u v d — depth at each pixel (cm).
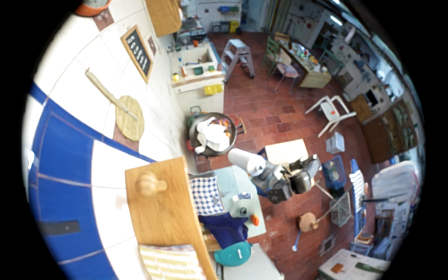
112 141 25.5
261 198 155.4
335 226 132.6
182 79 105.5
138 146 40.7
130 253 17.6
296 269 112.2
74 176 10.6
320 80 158.6
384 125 112.2
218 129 96.7
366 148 184.5
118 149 27.9
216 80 114.8
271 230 140.4
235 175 86.5
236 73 227.9
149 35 48.6
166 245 23.3
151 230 24.3
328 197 152.0
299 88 223.9
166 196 27.6
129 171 29.0
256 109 198.8
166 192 27.9
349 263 58.9
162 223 25.3
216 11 232.9
